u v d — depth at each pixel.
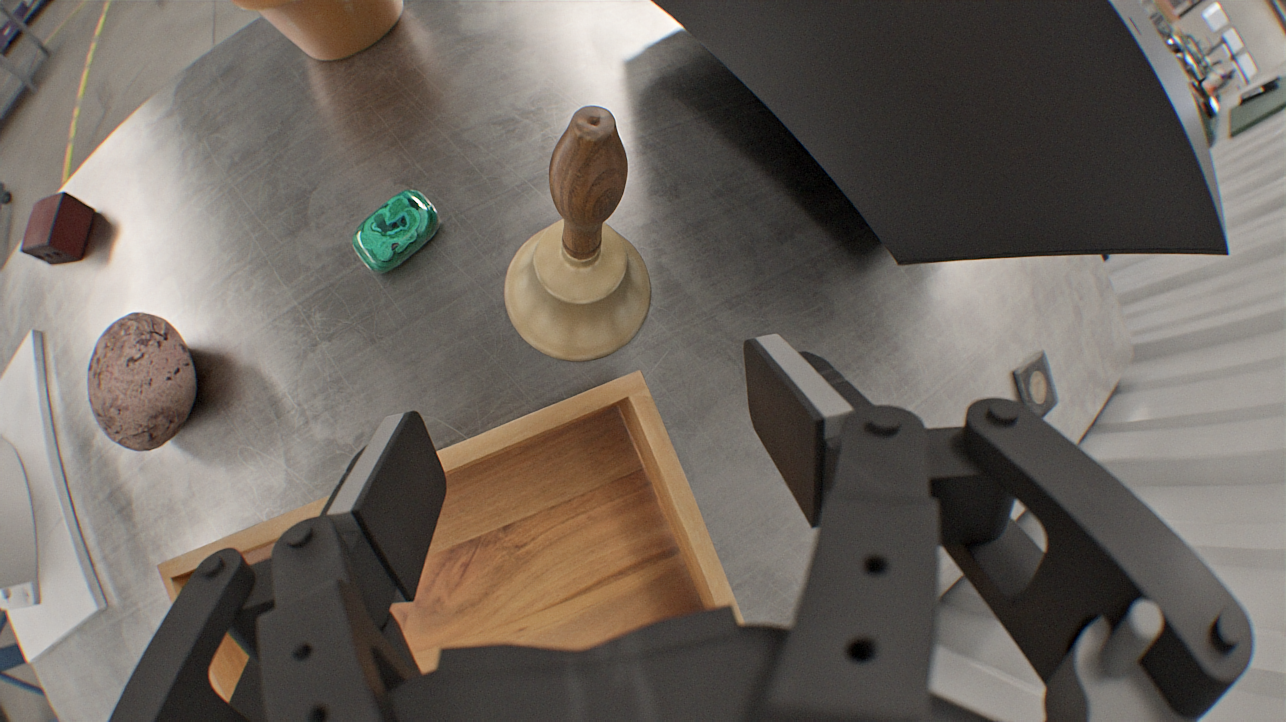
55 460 0.219
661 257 0.292
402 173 0.283
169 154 0.267
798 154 0.311
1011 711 0.158
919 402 0.299
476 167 0.288
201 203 0.266
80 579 0.204
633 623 0.255
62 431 0.230
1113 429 0.319
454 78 0.294
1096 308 0.337
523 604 0.251
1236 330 0.202
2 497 0.165
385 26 0.283
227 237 0.266
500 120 0.293
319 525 0.067
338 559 0.059
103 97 1.112
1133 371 0.364
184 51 1.177
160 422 0.206
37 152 1.033
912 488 0.051
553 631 0.251
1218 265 0.295
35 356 0.219
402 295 0.275
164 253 0.259
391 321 0.272
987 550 0.059
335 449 0.261
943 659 0.236
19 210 0.996
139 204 0.260
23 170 1.010
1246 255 0.231
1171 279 0.404
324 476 0.258
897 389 0.298
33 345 0.218
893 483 0.053
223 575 0.057
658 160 0.300
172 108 0.271
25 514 0.189
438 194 0.284
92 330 0.244
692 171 0.301
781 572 0.277
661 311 0.288
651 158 0.299
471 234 0.283
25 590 0.179
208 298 0.261
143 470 0.240
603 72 0.305
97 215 0.253
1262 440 0.107
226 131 0.274
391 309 0.273
